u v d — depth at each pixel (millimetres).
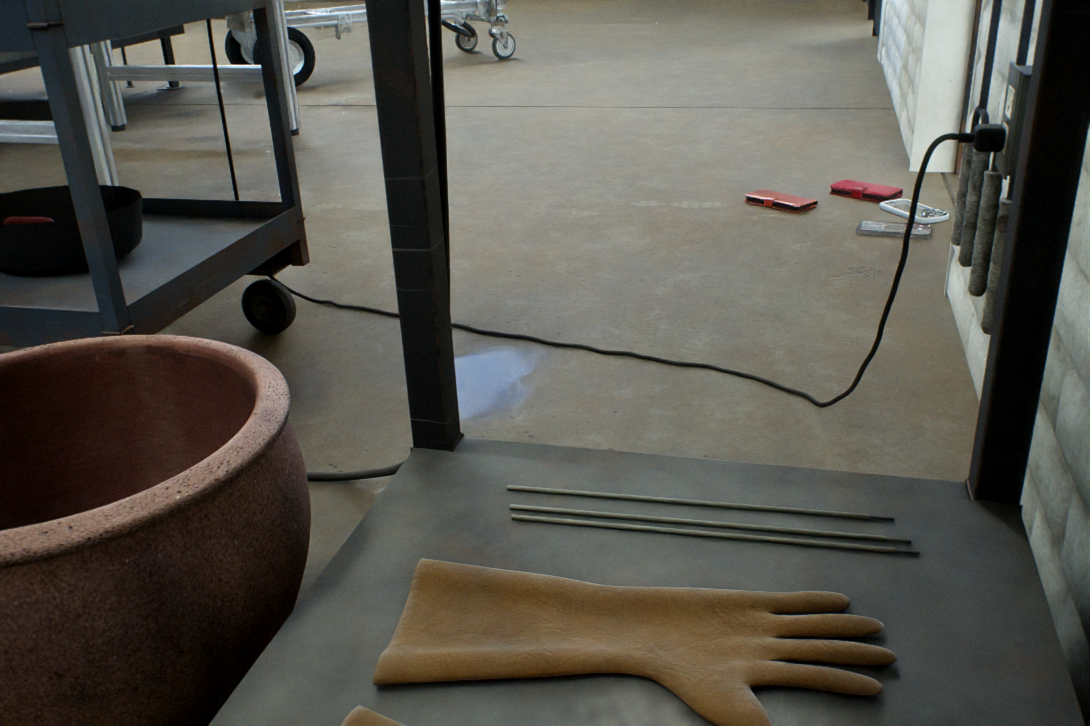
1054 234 801
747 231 2250
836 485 949
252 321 1805
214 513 791
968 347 1557
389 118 899
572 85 4109
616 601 786
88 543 715
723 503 916
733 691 689
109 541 736
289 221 1712
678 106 3610
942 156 2628
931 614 772
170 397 1064
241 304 1804
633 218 2376
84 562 728
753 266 2038
